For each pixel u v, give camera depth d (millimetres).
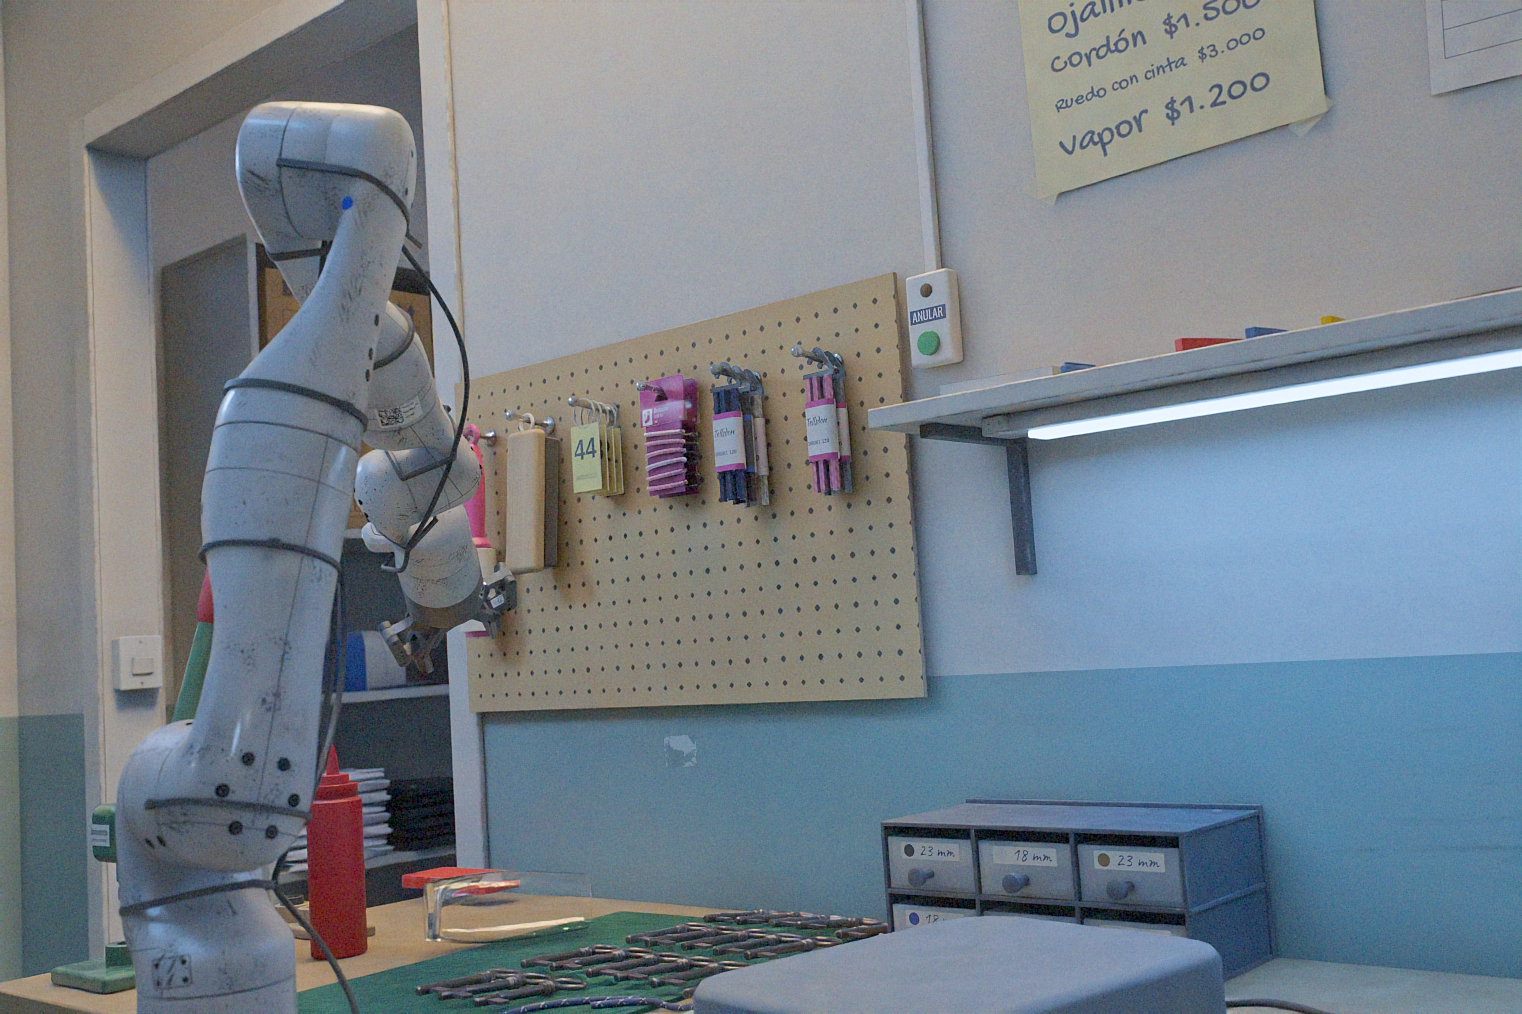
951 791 1492
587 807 1830
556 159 1896
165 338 3123
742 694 1649
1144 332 1370
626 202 1812
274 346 988
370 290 1018
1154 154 1365
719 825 1690
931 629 1512
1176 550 1345
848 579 1559
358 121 1023
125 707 2652
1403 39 1229
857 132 1589
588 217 1855
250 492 955
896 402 1525
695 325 1709
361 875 1553
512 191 1950
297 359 979
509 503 1828
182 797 896
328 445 980
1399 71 1231
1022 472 1433
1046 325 1436
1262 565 1294
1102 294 1398
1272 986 1174
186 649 3037
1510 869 1162
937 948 1093
